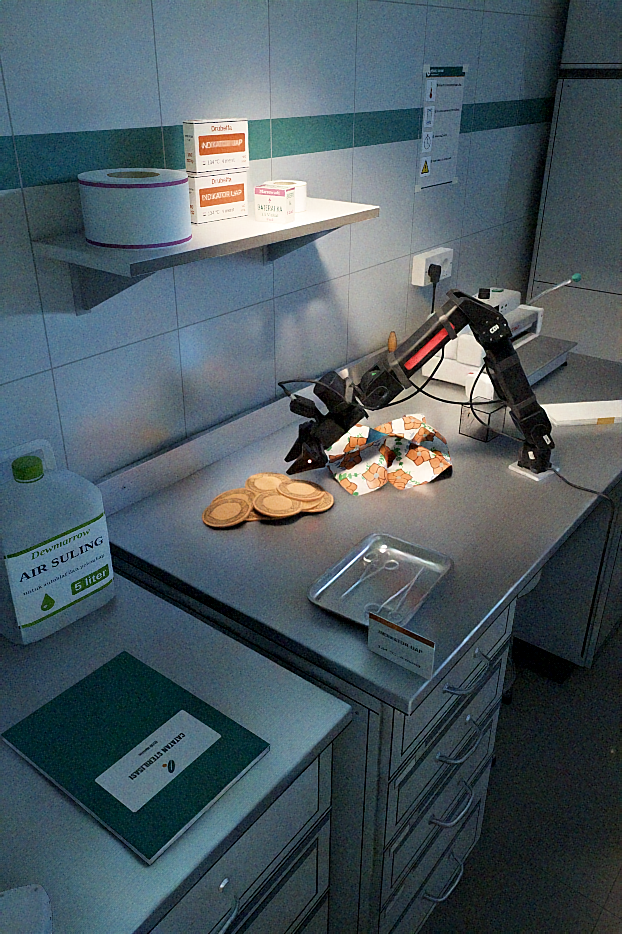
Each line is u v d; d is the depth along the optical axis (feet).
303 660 3.977
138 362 4.945
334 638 3.957
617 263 8.658
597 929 5.580
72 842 3.001
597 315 9.001
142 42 4.308
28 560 3.803
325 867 4.188
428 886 5.069
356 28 5.690
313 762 3.695
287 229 4.519
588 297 8.990
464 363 6.899
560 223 8.885
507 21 7.373
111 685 3.690
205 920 3.297
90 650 3.965
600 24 7.942
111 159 4.359
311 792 3.774
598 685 7.727
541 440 5.360
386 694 3.658
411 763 4.107
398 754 3.926
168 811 3.076
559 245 8.981
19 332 4.214
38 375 4.386
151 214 3.864
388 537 4.695
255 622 4.107
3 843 2.999
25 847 2.983
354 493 5.284
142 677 3.738
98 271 4.263
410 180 6.844
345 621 4.078
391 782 3.961
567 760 6.897
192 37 4.563
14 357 4.233
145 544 4.719
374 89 6.064
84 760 3.297
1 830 3.048
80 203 4.283
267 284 5.721
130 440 5.085
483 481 5.464
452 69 6.857
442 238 7.598
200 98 4.735
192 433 5.542
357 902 4.484
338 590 4.314
